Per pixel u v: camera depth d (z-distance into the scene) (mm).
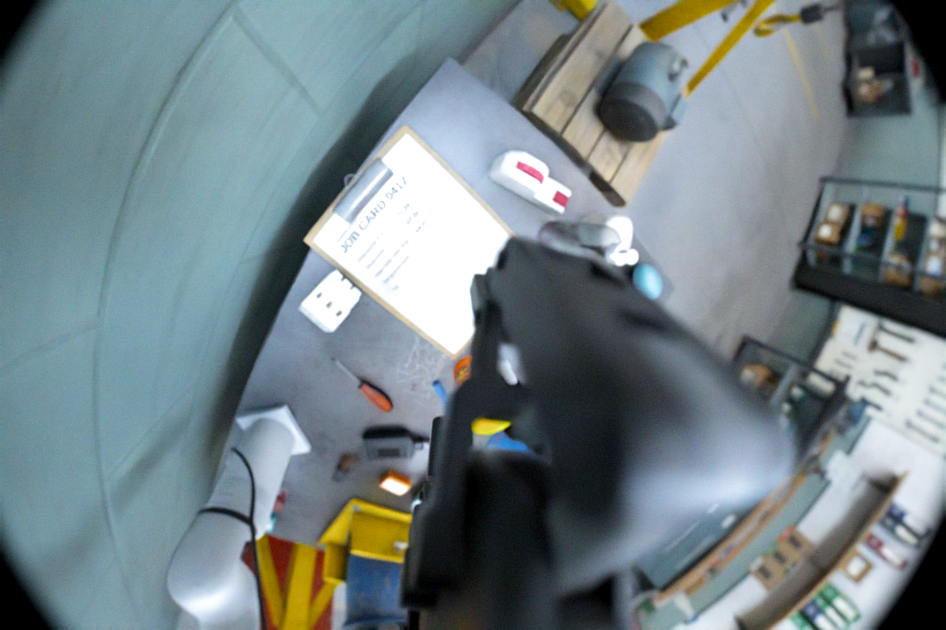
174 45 76
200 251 221
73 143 56
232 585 188
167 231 159
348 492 559
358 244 406
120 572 184
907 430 636
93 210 84
